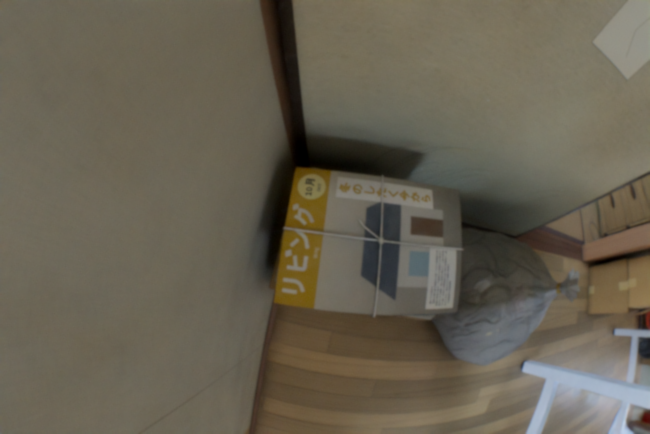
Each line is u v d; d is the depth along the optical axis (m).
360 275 0.315
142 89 0.088
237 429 0.340
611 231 0.591
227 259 0.287
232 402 0.321
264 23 0.197
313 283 0.312
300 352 0.607
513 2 0.089
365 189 0.354
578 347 0.486
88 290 0.069
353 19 0.197
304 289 0.309
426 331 0.621
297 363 0.595
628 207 0.444
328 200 0.348
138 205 0.116
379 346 0.612
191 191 0.182
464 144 0.363
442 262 0.319
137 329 0.112
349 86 0.318
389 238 0.331
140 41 0.066
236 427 0.334
